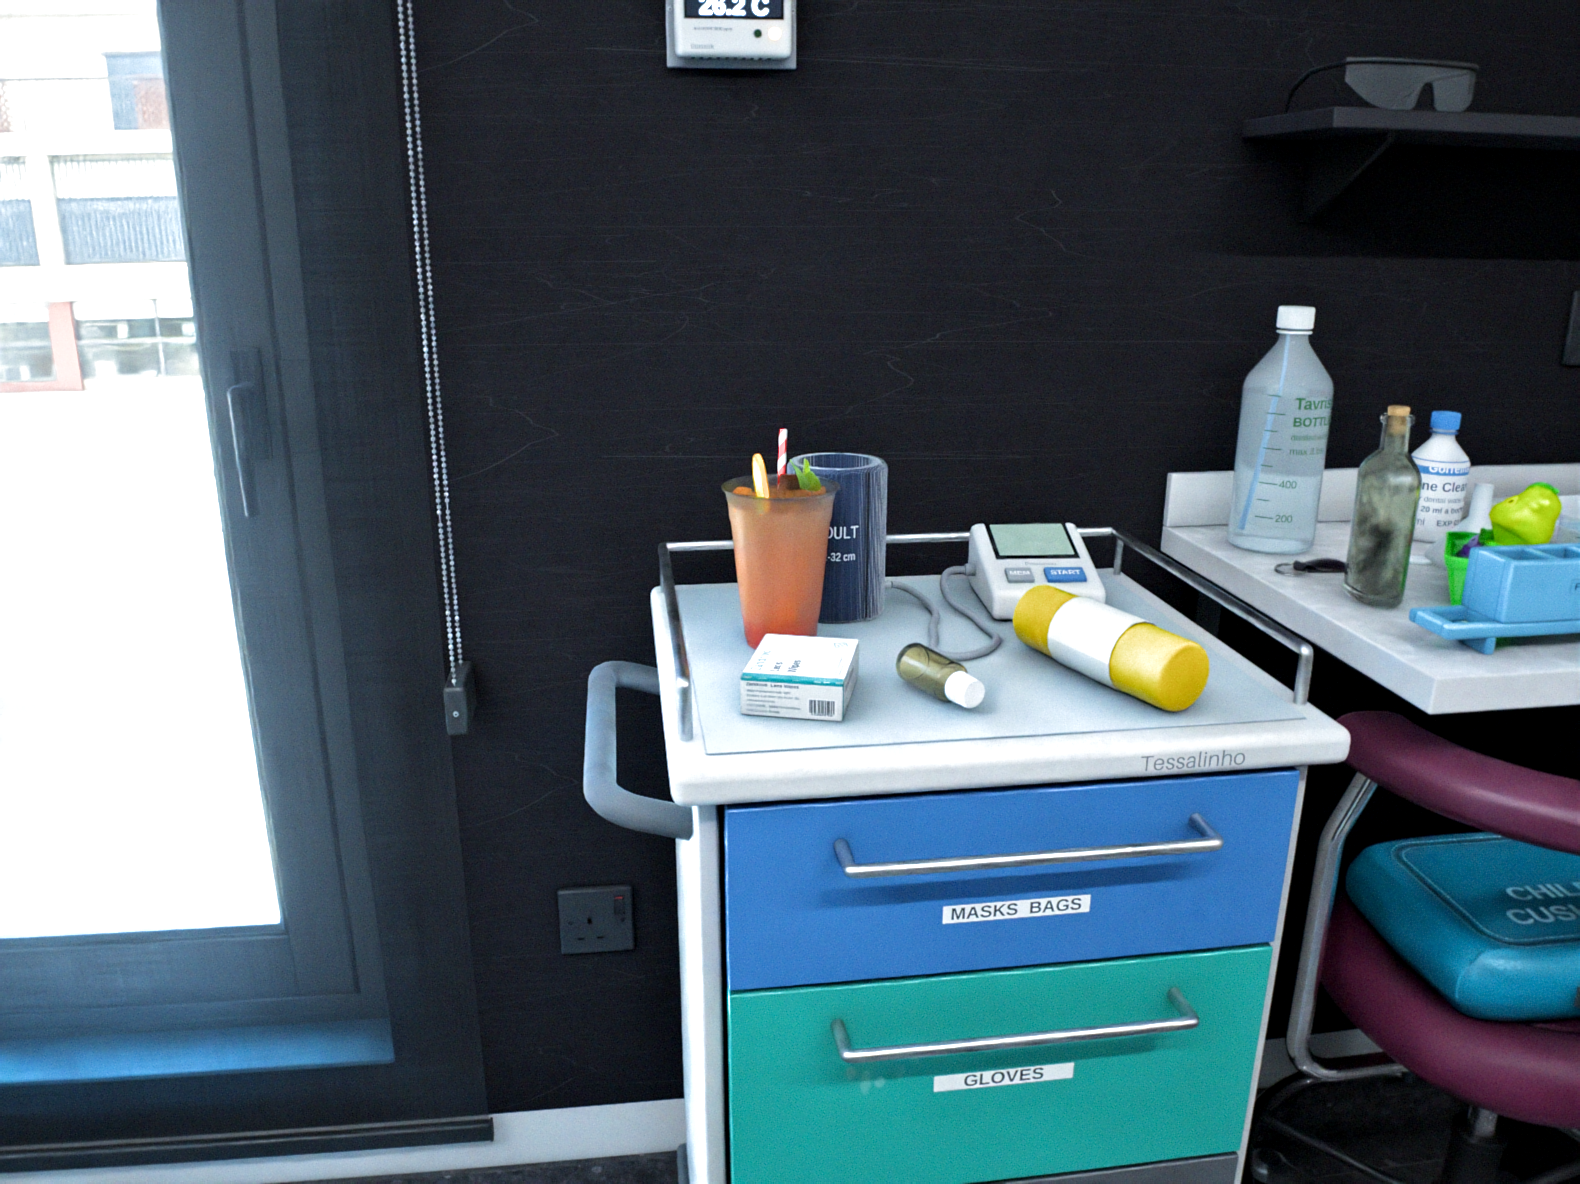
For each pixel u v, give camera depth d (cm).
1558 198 128.1
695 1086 104.0
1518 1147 155.6
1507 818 89.8
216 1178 142.8
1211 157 121.9
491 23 109.5
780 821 80.9
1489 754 148.8
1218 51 118.8
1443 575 114.2
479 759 131.0
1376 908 113.3
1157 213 122.9
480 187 113.7
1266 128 116.8
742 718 86.5
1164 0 116.6
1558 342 133.2
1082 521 132.0
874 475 103.4
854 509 103.6
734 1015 85.1
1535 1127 152.4
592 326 118.9
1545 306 131.7
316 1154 143.6
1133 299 125.3
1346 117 105.6
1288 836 86.9
